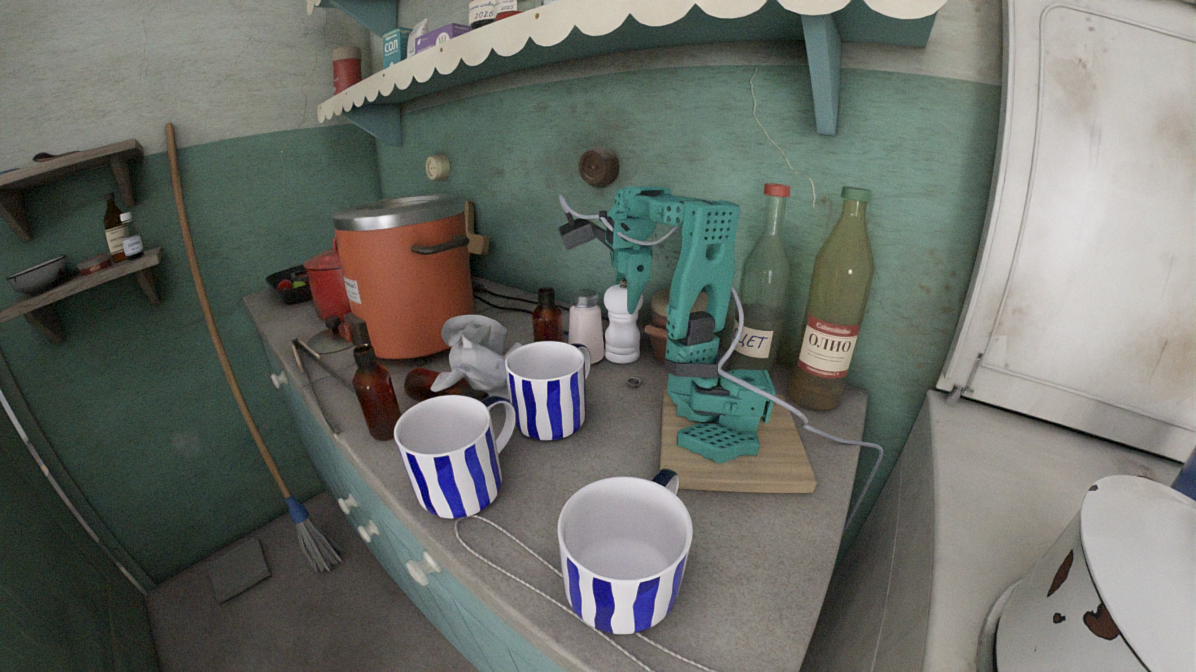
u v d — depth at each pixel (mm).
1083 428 307
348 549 1048
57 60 333
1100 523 115
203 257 814
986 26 292
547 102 716
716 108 543
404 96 905
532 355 493
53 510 411
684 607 267
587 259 787
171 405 785
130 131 557
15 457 338
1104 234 256
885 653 238
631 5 358
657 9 345
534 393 420
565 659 235
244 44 728
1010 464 311
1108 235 253
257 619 750
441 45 542
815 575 281
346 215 499
